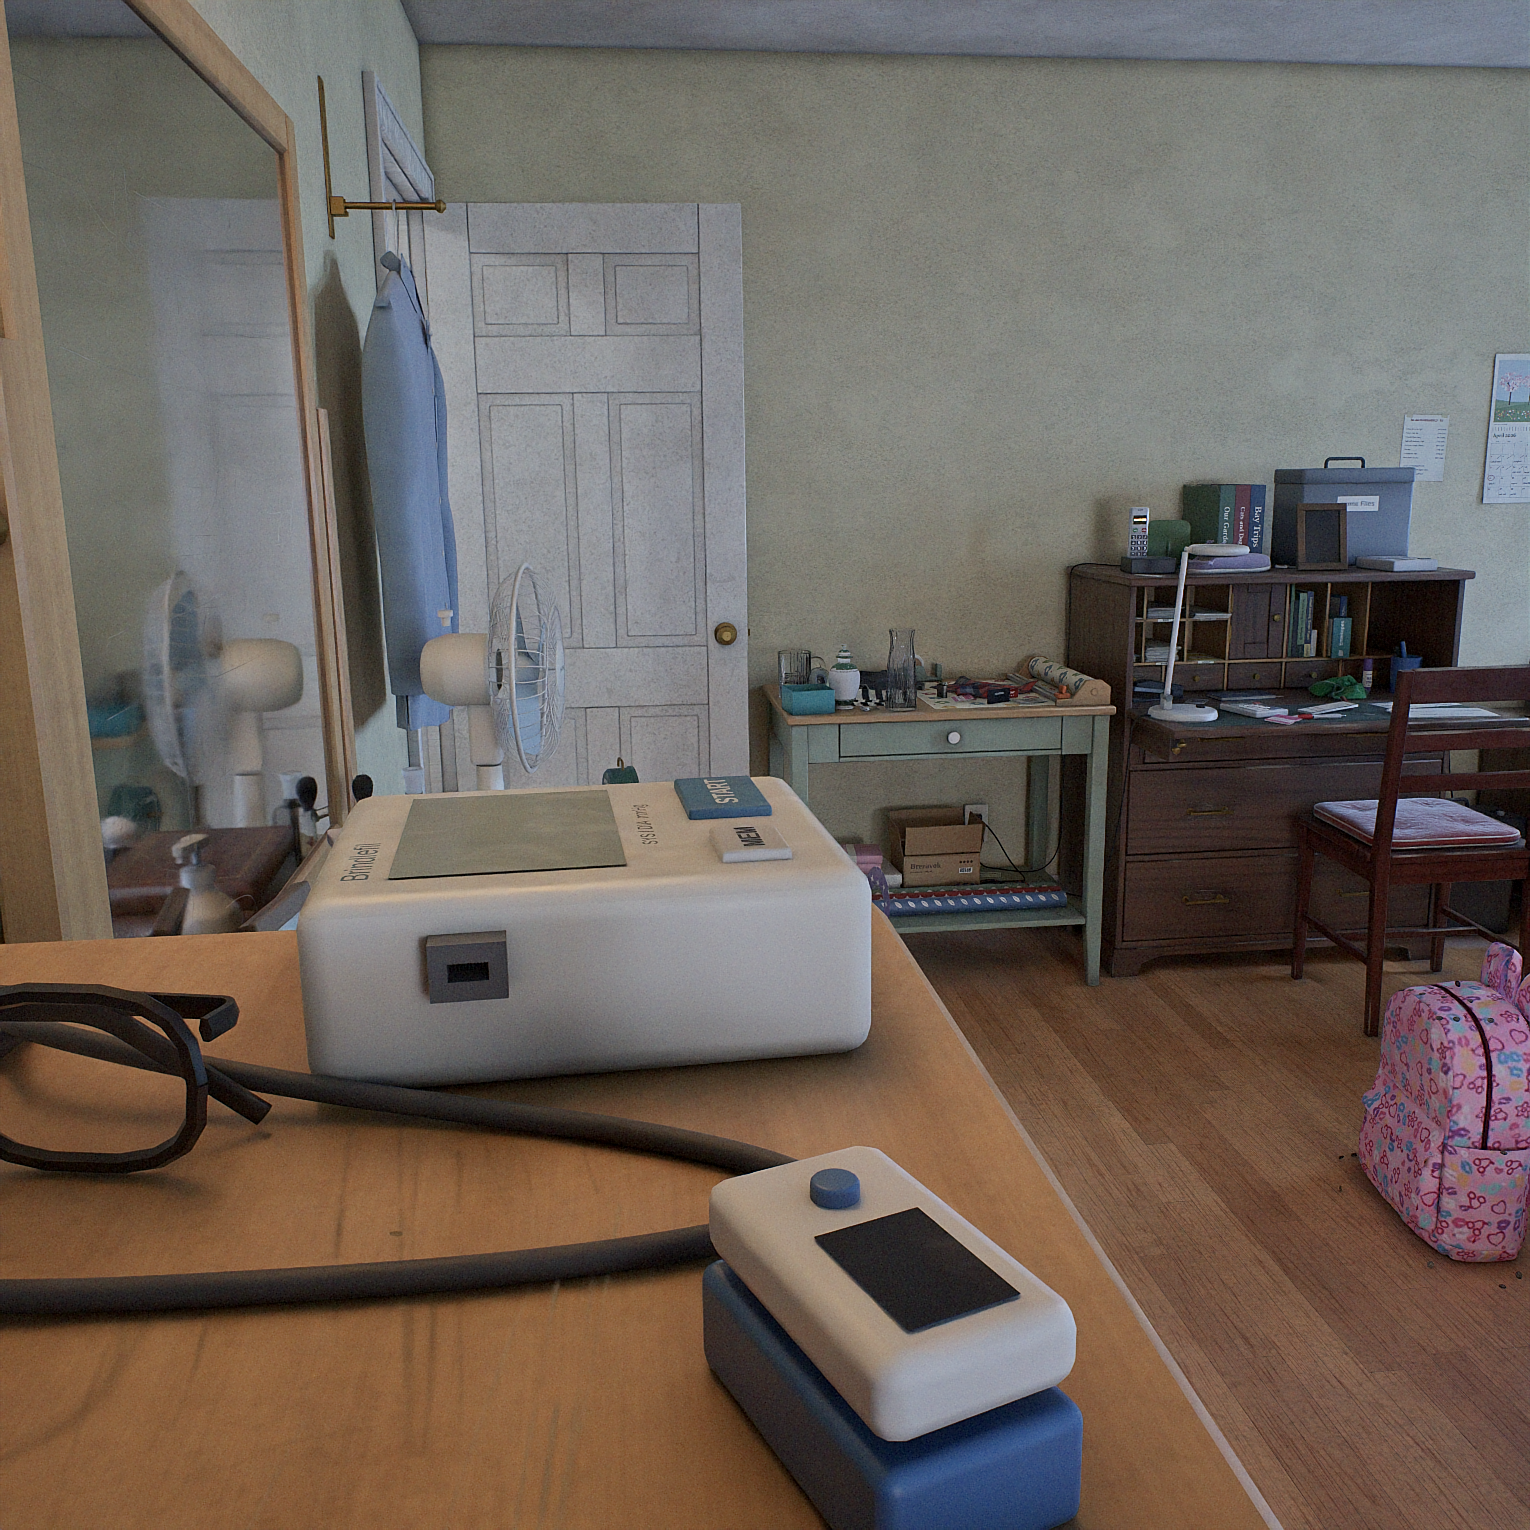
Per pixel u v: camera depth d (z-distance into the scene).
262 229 1.479
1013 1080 3.176
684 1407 0.225
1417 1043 2.505
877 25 3.483
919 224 3.827
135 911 1.007
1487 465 4.162
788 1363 0.206
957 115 3.779
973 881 3.935
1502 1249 2.410
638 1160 0.305
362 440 2.500
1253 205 3.924
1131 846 3.734
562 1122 0.314
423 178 3.413
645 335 3.609
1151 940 3.802
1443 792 3.811
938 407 3.936
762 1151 0.296
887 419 3.926
